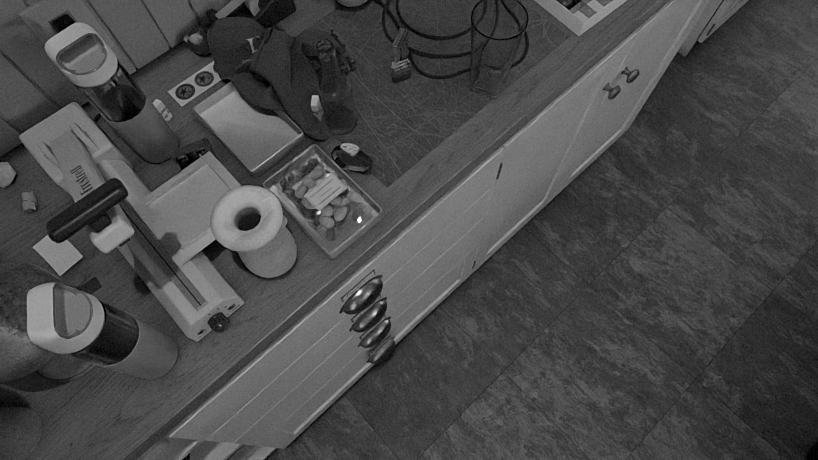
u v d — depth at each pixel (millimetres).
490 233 1448
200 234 788
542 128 1118
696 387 1652
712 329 1718
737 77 2086
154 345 727
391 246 929
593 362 1686
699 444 1591
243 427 1060
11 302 640
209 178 834
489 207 1237
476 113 954
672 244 1831
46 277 685
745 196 1893
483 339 1720
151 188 911
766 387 1649
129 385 787
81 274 854
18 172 928
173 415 770
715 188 1908
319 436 1620
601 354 1695
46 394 785
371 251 874
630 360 1686
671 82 2085
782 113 2019
